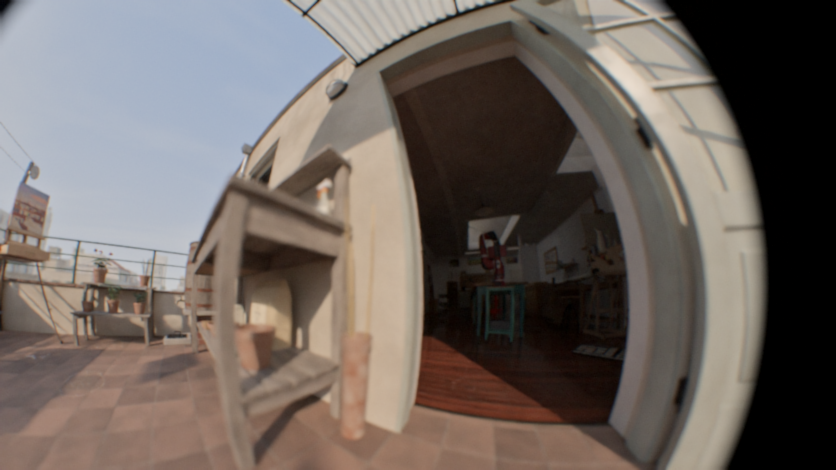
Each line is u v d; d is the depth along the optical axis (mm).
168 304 1548
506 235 4393
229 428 326
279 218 496
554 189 1644
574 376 453
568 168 1120
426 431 515
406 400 556
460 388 796
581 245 1472
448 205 3102
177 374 781
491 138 1358
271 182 1453
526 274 3805
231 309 374
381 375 620
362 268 720
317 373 576
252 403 393
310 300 922
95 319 831
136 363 713
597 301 789
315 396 842
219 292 354
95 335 802
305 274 966
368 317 595
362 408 540
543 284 2640
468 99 984
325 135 976
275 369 579
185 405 538
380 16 380
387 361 611
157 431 328
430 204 3401
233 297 380
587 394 279
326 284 851
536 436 276
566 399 346
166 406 478
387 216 654
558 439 205
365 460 409
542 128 840
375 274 677
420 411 659
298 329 978
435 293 8120
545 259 3048
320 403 775
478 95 892
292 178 854
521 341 1385
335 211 743
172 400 536
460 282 7292
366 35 541
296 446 467
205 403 604
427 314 5127
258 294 932
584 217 874
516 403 503
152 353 944
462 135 1487
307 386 549
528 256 3759
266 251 1050
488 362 1068
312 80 1196
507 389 642
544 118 714
